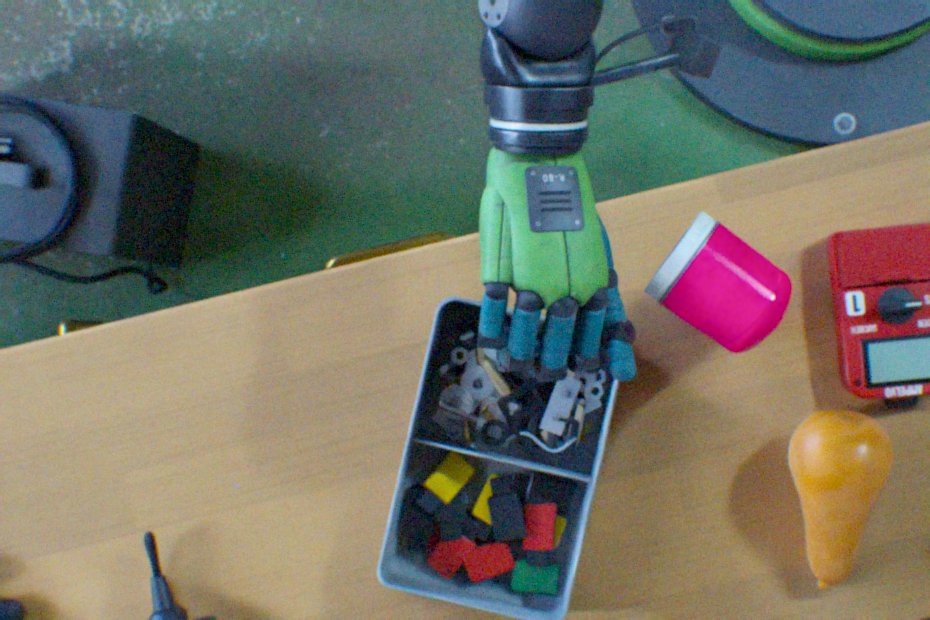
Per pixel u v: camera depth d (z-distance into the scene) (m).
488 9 0.928
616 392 1.056
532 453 1.084
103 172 1.728
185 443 1.113
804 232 1.097
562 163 0.949
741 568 1.094
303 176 2.021
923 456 1.090
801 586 1.092
